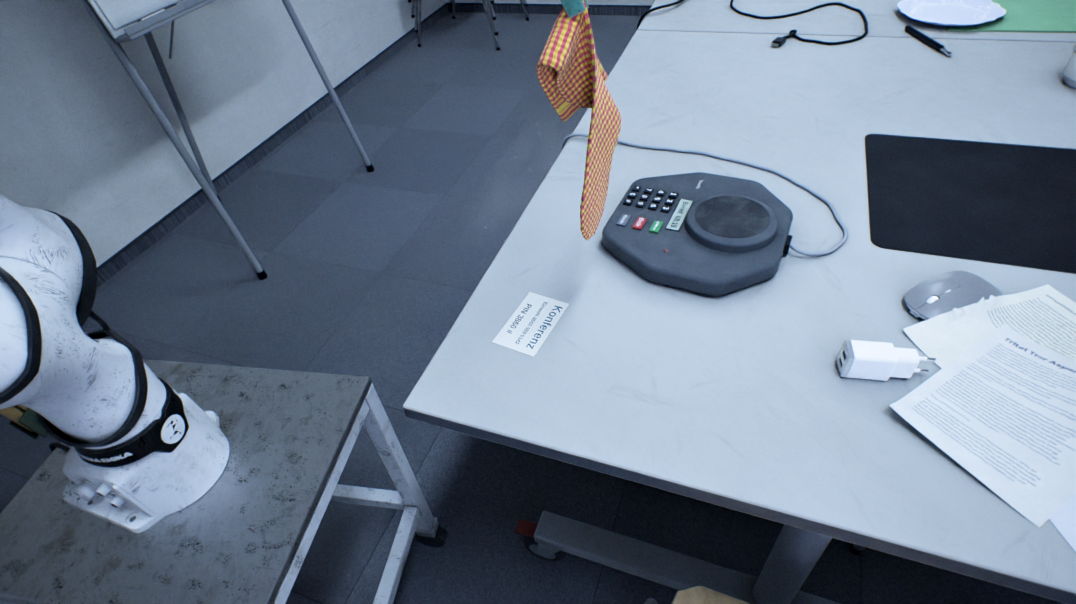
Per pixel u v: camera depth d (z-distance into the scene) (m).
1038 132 0.933
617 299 0.754
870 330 0.675
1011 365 0.618
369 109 3.006
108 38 1.555
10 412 1.111
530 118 2.752
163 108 2.241
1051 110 0.976
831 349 0.660
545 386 0.663
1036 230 0.766
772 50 1.263
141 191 2.220
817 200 0.863
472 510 1.353
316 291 1.985
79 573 0.720
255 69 2.610
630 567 1.076
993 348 0.637
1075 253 0.729
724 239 0.752
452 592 1.224
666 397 0.636
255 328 1.881
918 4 1.352
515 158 2.497
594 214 0.608
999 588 1.127
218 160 2.516
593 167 0.571
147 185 2.238
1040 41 1.170
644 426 0.612
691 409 0.621
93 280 0.653
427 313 1.851
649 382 0.652
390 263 2.056
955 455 0.551
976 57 1.143
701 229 0.771
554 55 0.498
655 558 1.082
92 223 2.073
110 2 1.517
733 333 0.692
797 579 0.879
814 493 0.541
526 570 1.242
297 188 2.498
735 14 1.438
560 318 0.739
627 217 0.824
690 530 1.268
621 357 0.683
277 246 2.201
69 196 1.986
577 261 0.817
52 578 0.719
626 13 3.620
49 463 0.847
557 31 0.498
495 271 0.819
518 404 0.649
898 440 0.571
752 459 0.572
